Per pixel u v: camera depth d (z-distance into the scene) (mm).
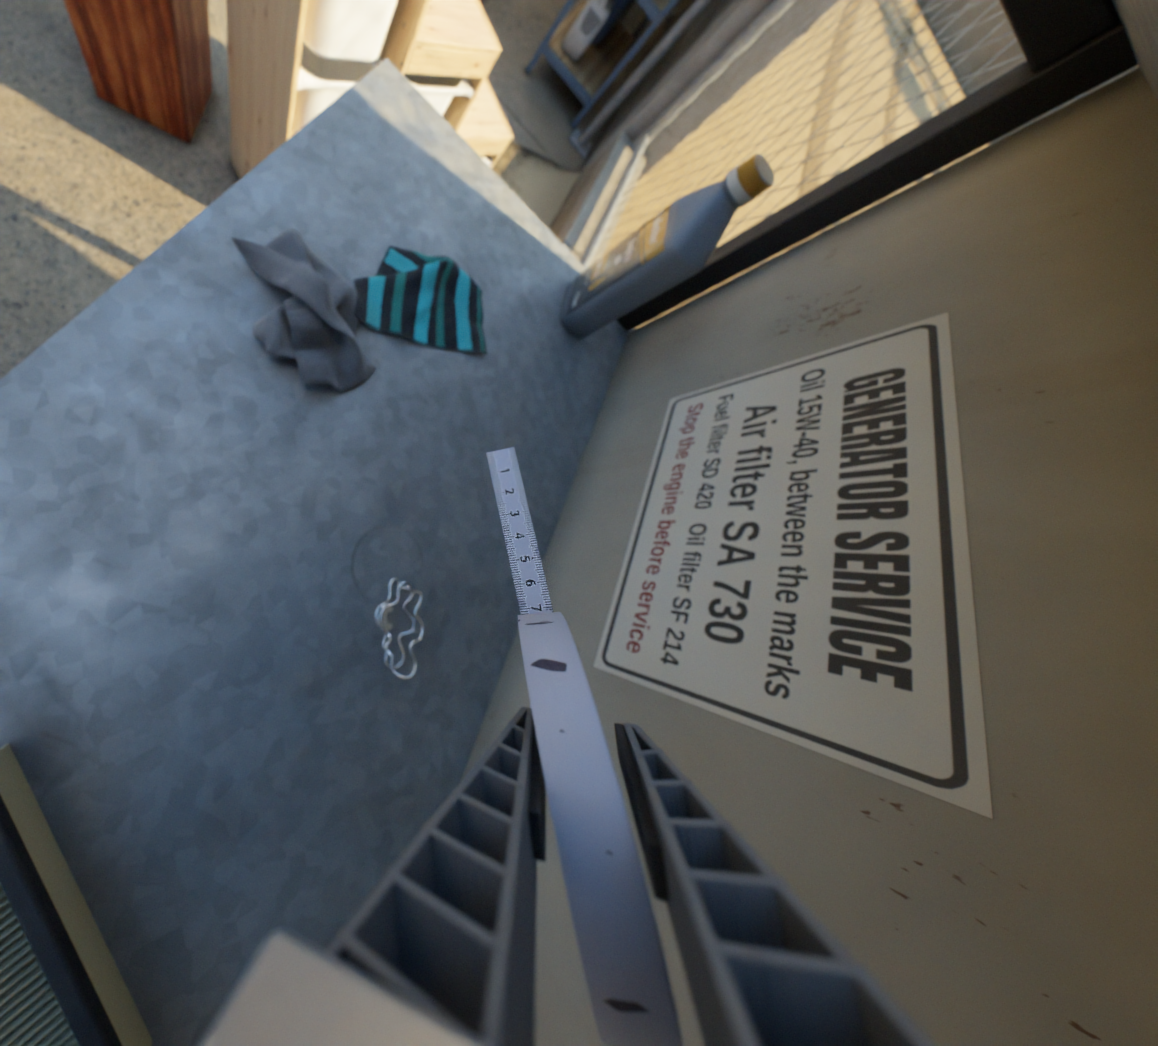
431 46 903
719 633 280
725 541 314
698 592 308
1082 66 285
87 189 1124
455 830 61
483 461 470
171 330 351
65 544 294
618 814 63
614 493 448
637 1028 59
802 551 268
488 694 418
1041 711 166
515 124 2006
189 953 282
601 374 592
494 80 1999
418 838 55
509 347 522
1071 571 180
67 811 269
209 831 299
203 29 1137
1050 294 242
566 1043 222
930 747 182
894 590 222
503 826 58
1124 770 146
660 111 1750
